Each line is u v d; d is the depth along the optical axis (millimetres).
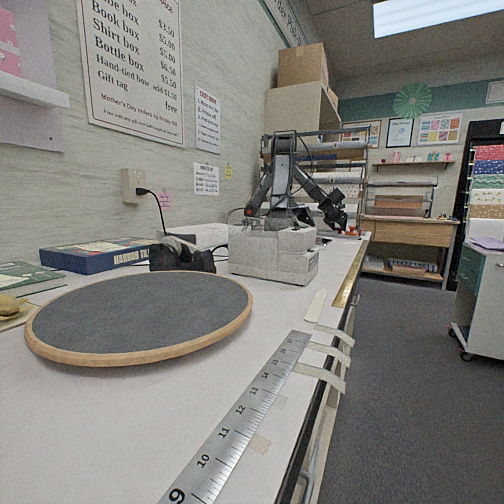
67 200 739
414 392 1484
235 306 370
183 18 1053
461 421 1293
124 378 260
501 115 3118
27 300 406
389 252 3924
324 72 1834
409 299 2917
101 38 768
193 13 1100
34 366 275
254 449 190
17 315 381
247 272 603
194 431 203
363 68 3493
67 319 319
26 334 283
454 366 1731
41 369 270
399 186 3717
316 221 1420
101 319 321
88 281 549
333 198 1296
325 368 286
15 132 612
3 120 591
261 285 553
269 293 507
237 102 1484
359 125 3802
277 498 160
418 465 1070
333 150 1464
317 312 416
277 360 293
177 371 273
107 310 346
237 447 189
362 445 1152
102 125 799
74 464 176
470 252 1825
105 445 190
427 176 3549
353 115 3822
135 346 265
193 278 493
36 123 646
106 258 624
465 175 3304
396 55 3167
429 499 948
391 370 1674
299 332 356
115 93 825
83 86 744
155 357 257
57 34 675
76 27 712
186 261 632
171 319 326
